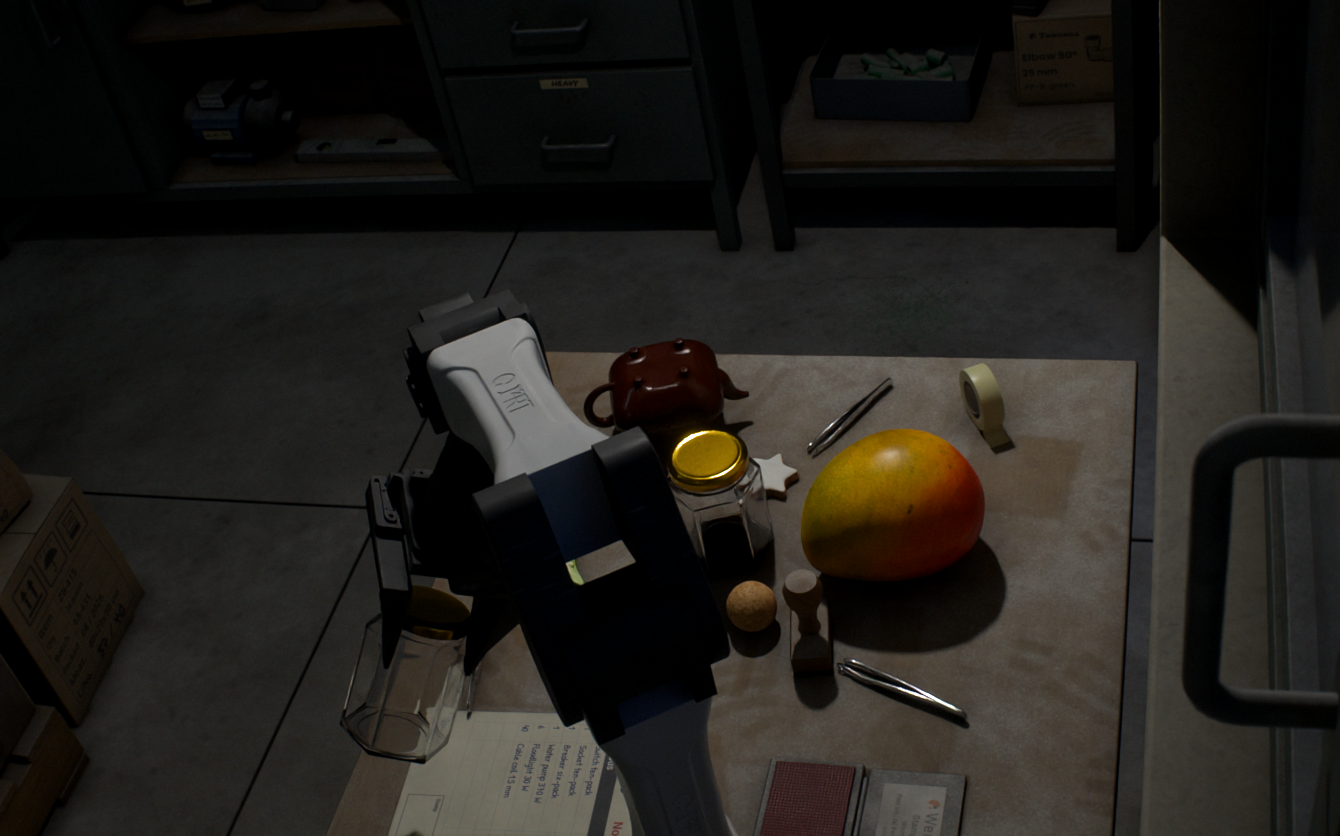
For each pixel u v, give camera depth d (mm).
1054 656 1249
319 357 3159
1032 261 3002
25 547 2432
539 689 1314
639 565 825
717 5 3011
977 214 3138
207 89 3359
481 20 2932
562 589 798
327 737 2442
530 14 2902
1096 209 3086
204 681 2569
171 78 3425
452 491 1072
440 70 3049
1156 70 3365
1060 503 1367
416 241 3401
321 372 3122
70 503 2554
